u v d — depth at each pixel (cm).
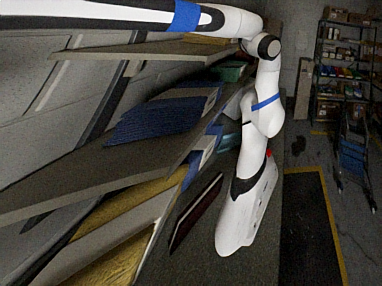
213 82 60.0
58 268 42.6
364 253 110.9
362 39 277.0
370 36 281.0
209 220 53.2
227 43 57.6
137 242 42.8
